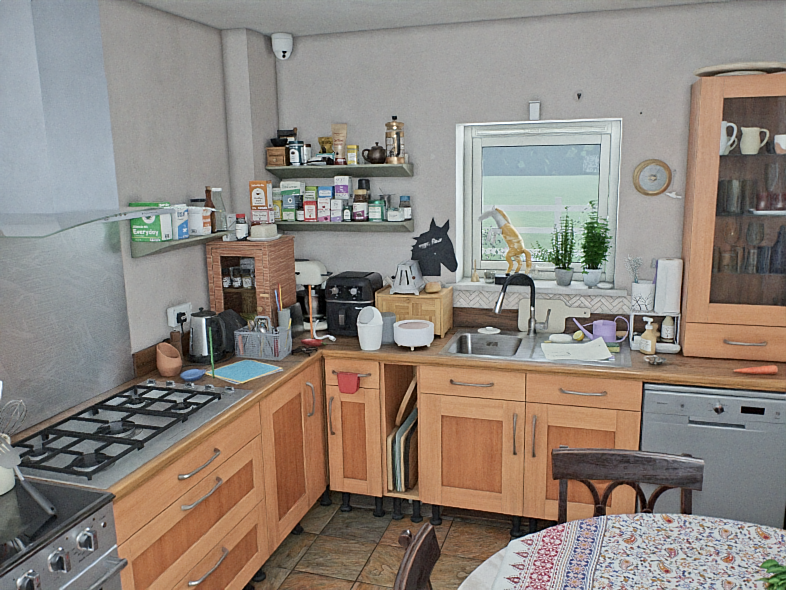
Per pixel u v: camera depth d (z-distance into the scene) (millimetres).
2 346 2226
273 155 3608
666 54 3110
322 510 3523
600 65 3205
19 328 2290
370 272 3626
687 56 3085
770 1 2942
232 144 3527
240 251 3288
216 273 3354
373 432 3288
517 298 3541
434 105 3483
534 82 3312
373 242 3733
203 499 2275
